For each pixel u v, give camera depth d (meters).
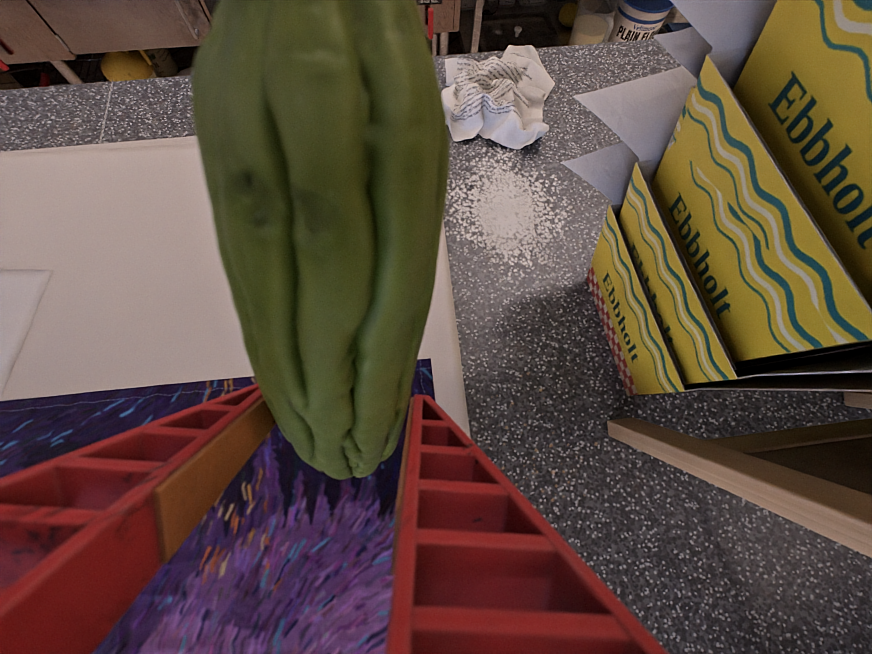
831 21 0.114
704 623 0.222
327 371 0.059
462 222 0.319
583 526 0.239
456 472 0.081
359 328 0.056
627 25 1.413
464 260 0.306
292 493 0.233
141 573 0.060
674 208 0.193
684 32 0.159
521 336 0.284
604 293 0.272
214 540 0.222
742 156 0.142
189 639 0.205
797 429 0.199
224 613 0.210
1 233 0.293
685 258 0.192
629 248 0.230
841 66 0.114
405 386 0.083
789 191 0.125
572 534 0.237
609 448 0.256
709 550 0.236
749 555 0.236
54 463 0.064
